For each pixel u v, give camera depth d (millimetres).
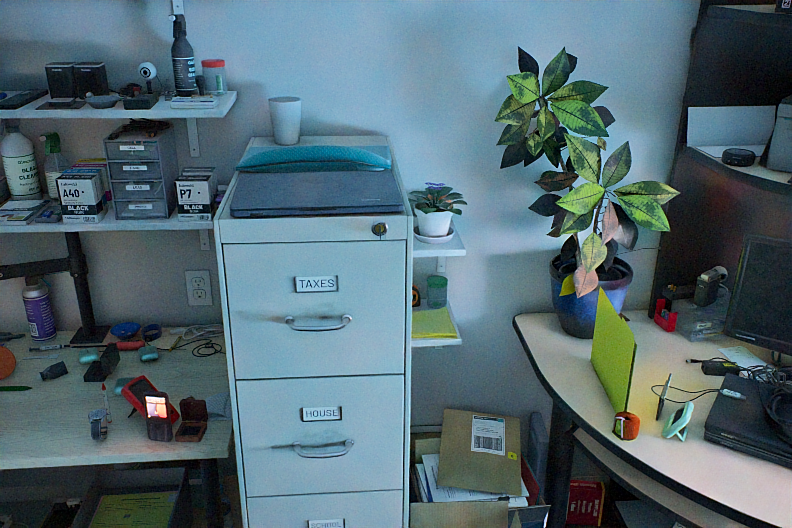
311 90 1943
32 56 1859
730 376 1823
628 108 2029
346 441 1566
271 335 1453
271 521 1641
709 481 1535
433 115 1995
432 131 2012
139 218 1811
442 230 1915
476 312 2251
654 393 1838
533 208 1923
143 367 1958
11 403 1804
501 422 2275
